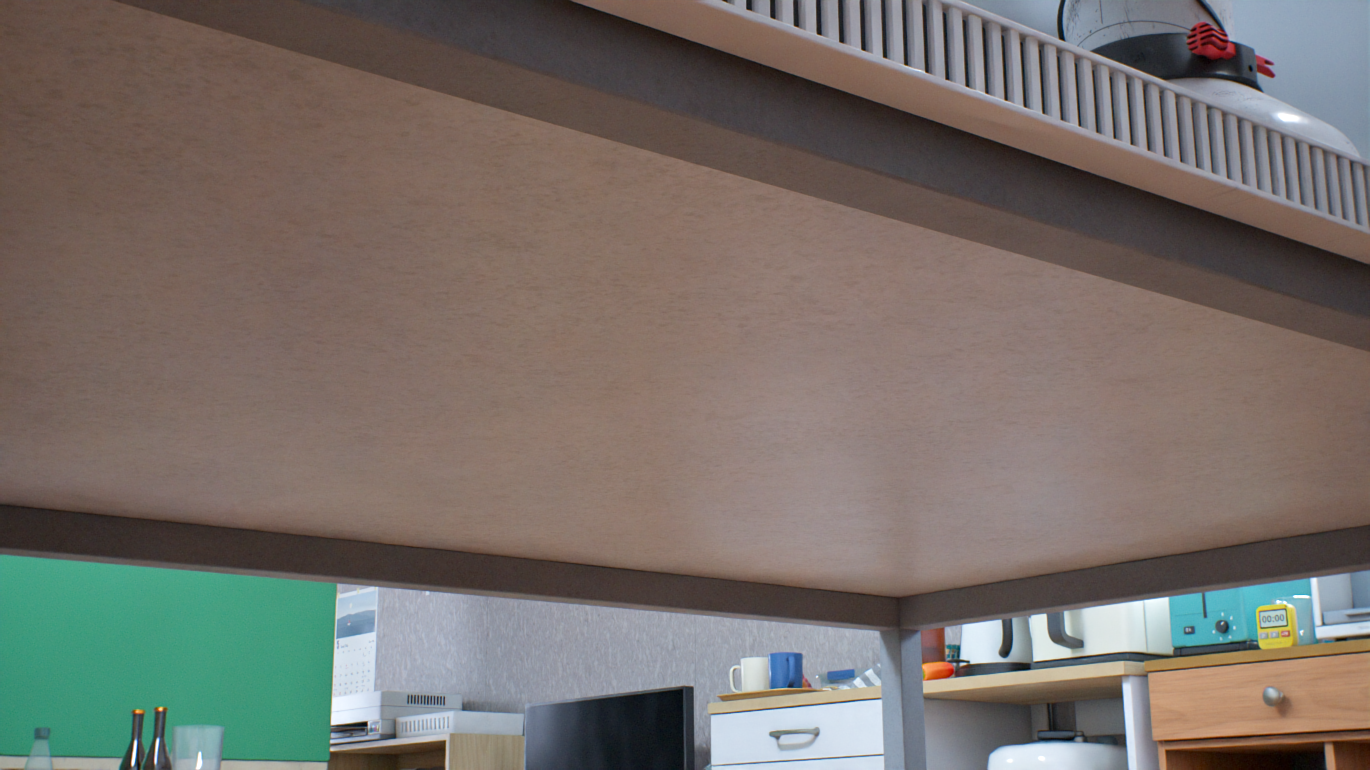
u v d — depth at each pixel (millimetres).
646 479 1688
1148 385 1363
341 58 687
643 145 775
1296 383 1362
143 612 4516
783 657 4191
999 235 894
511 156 901
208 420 1439
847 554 2131
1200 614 3397
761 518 1893
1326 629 3156
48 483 1672
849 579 2328
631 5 707
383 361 1273
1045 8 2524
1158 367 1312
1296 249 1012
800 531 1973
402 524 1904
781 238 1026
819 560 2173
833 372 1316
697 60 755
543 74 703
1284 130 952
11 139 873
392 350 1246
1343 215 978
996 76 812
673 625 5204
